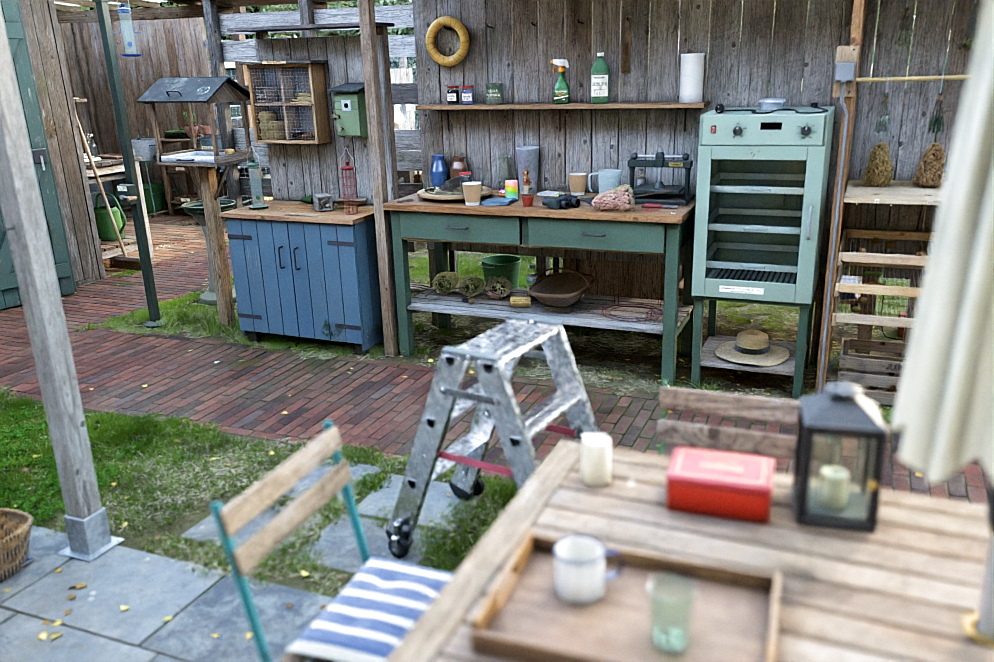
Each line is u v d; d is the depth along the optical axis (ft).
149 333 17.709
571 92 15.091
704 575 4.832
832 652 4.286
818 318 14.655
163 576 9.372
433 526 10.170
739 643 4.324
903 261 12.113
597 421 12.903
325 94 16.198
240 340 16.963
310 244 15.629
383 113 15.906
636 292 16.620
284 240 15.832
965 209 3.673
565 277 15.874
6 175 8.523
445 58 15.596
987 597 4.341
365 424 13.050
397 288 15.564
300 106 16.563
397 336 16.018
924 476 11.005
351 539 9.954
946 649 4.293
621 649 4.302
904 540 5.222
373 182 15.022
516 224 14.202
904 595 4.710
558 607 4.638
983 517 5.454
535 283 15.248
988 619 4.360
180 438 12.662
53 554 9.875
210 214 17.065
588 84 14.932
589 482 5.956
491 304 15.610
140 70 32.648
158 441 12.568
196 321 18.433
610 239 13.640
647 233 13.374
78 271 21.781
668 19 14.106
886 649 4.300
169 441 12.597
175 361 16.107
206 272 22.859
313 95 15.856
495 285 15.754
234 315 17.890
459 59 15.502
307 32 18.926
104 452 12.342
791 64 13.591
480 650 4.327
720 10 13.761
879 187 12.919
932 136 13.135
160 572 9.448
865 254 12.278
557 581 4.710
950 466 3.886
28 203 8.675
